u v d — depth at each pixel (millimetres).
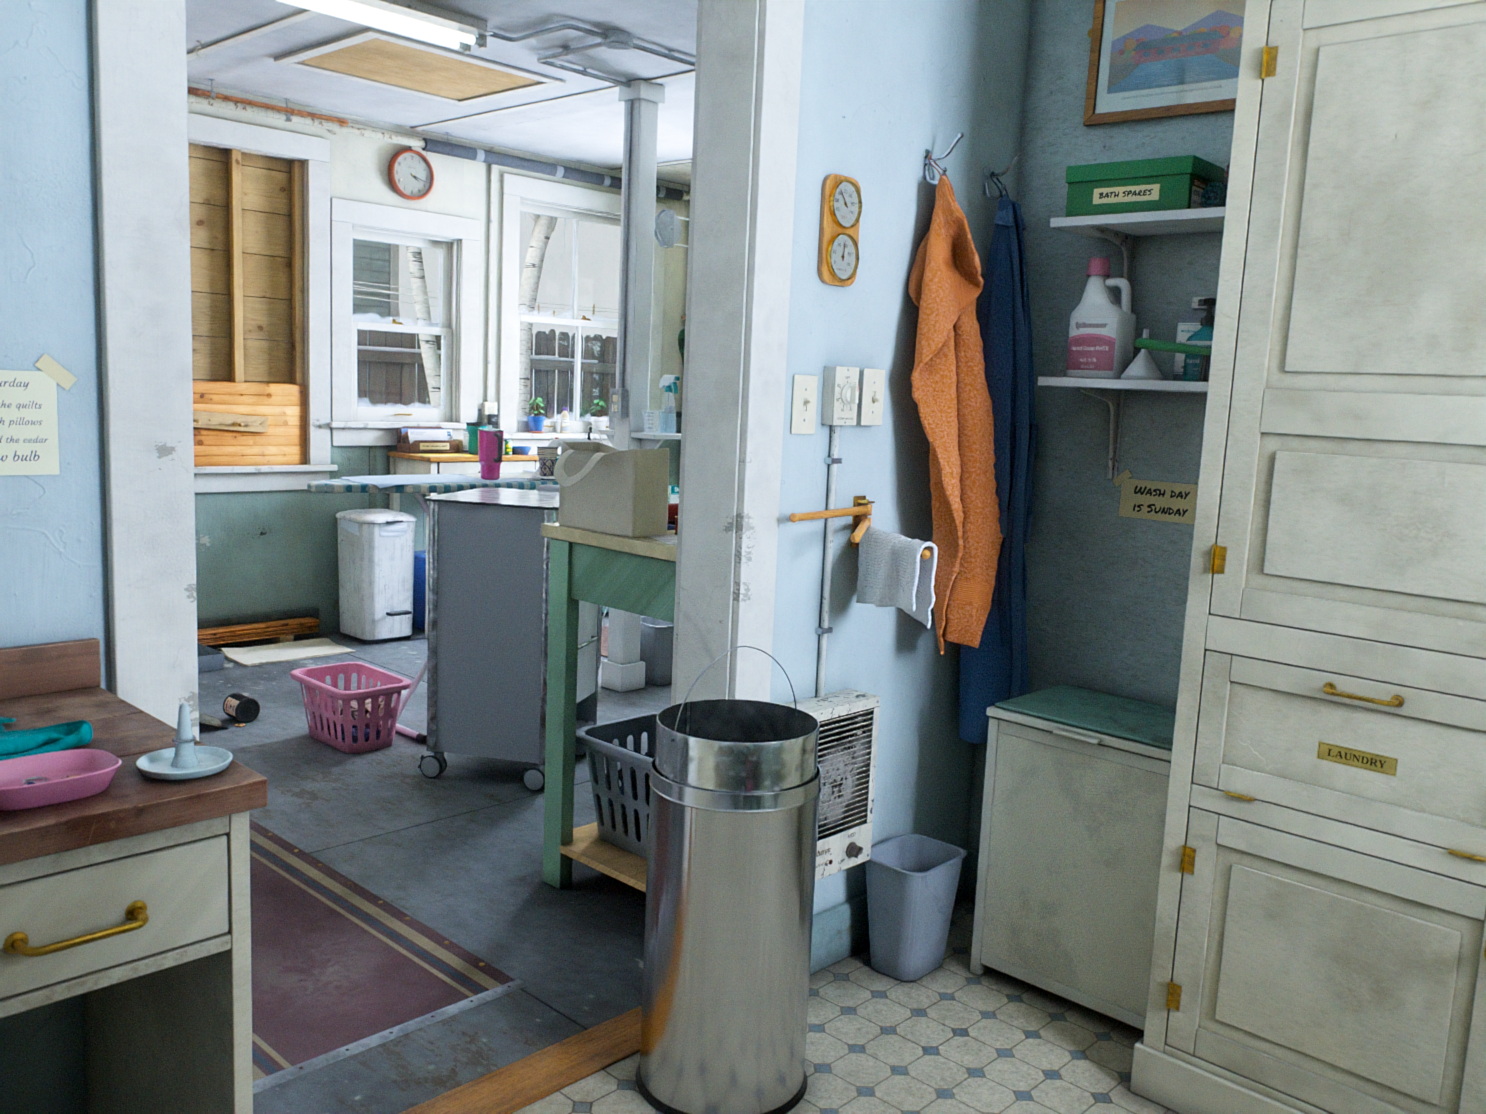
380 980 2520
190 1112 1320
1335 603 1949
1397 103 1838
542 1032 2357
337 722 4006
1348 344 1910
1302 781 2011
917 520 2728
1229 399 2042
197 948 1189
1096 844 2453
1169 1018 2195
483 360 6225
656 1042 2123
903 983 2620
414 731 4197
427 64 4530
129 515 1490
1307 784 2005
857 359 2500
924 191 2589
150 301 1476
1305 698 1998
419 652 5489
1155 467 2661
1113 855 2429
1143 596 2701
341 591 5691
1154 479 2664
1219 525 2068
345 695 3917
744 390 2261
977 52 2661
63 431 1443
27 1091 1511
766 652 2158
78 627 1484
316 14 3942
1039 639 2888
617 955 2687
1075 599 2816
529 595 3643
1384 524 1893
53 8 1379
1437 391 1834
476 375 6184
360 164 5609
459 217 5994
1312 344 1947
